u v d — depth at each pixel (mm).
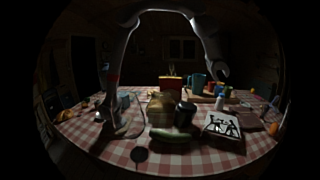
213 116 389
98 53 2302
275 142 138
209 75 3079
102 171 603
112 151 264
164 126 410
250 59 2076
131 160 241
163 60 3144
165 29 2601
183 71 3199
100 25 1927
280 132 154
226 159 211
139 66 3330
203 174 184
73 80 1539
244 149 221
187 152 271
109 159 229
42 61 486
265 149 159
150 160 246
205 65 3003
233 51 2611
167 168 219
